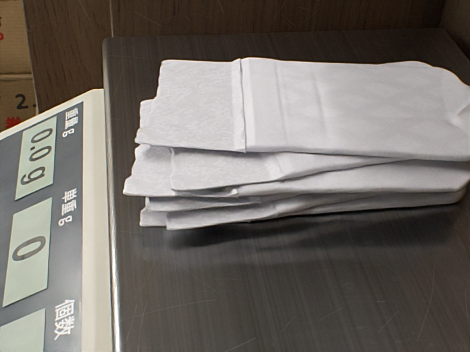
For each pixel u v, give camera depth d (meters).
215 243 0.312
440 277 0.303
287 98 0.344
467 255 0.314
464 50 0.483
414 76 0.370
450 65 0.443
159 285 0.292
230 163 0.317
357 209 0.331
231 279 0.296
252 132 0.320
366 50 0.452
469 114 0.346
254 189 0.308
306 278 0.299
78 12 0.513
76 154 0.414
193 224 0.310
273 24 0.496
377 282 0.299
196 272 0.298
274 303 0.287
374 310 0.287
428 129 0.332
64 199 0.388
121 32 0.482
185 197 0.314
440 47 0.461
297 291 0.293
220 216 0.315
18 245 0.375
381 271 0.304
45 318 0.329
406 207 0.337
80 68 0.541
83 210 0.375
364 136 0.324
